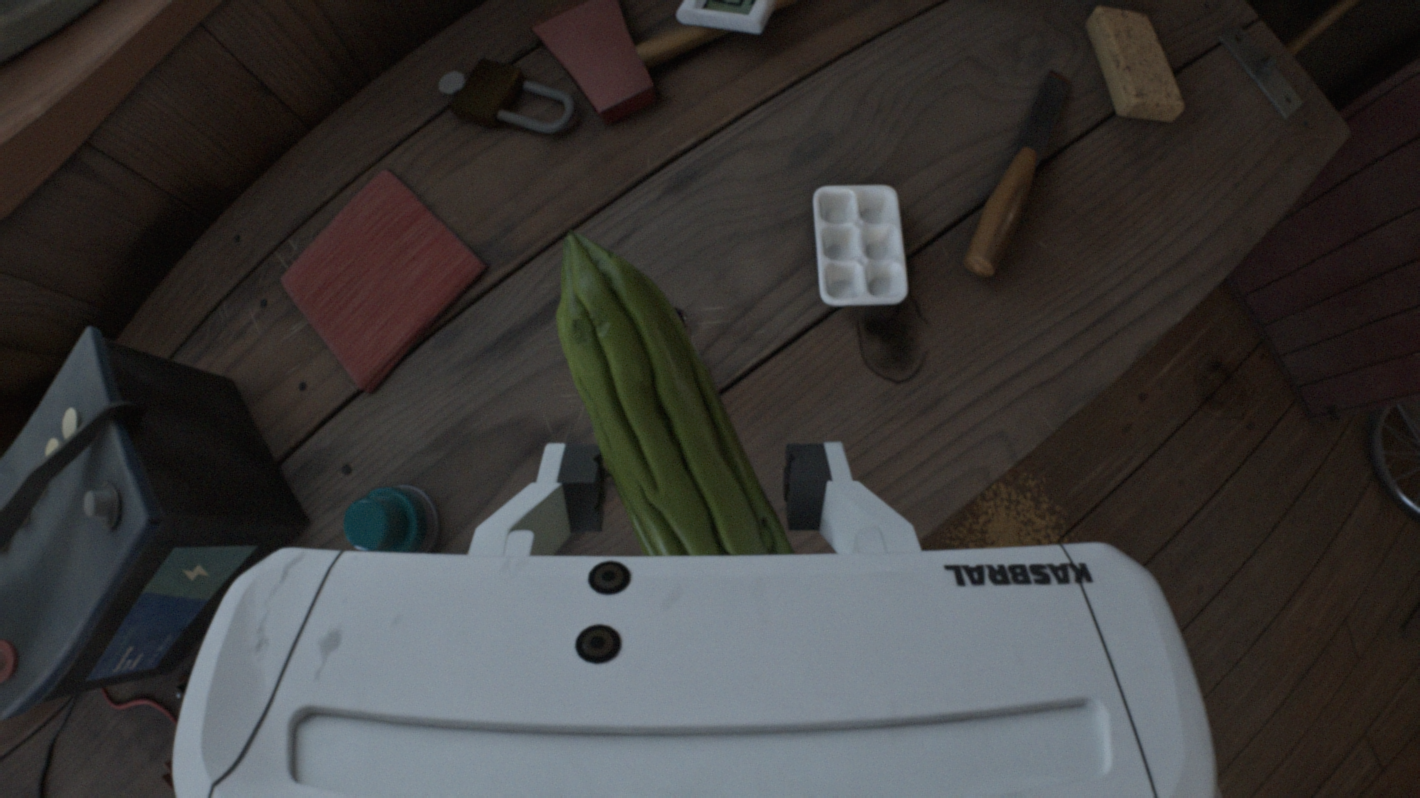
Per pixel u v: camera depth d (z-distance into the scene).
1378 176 0.804
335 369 0.536
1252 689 1.310
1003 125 0.542
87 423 0.312
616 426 0.160
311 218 0.556
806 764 0.103
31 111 0.314
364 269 0.537
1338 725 1.274
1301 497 1.358
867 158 0.541
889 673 0.114
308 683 0.106
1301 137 0.535
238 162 0.615
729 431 0.170
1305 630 1.317
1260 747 1.288
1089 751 0.103
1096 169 0.535
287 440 0.531
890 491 0.509
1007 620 0.122
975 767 0.102
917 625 0.122
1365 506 1.343
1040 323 0.520
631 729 0.105
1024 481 1.392
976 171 0.537
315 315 0.531
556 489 0.161
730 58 0.557
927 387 0.517
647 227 0.540
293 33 0.525
